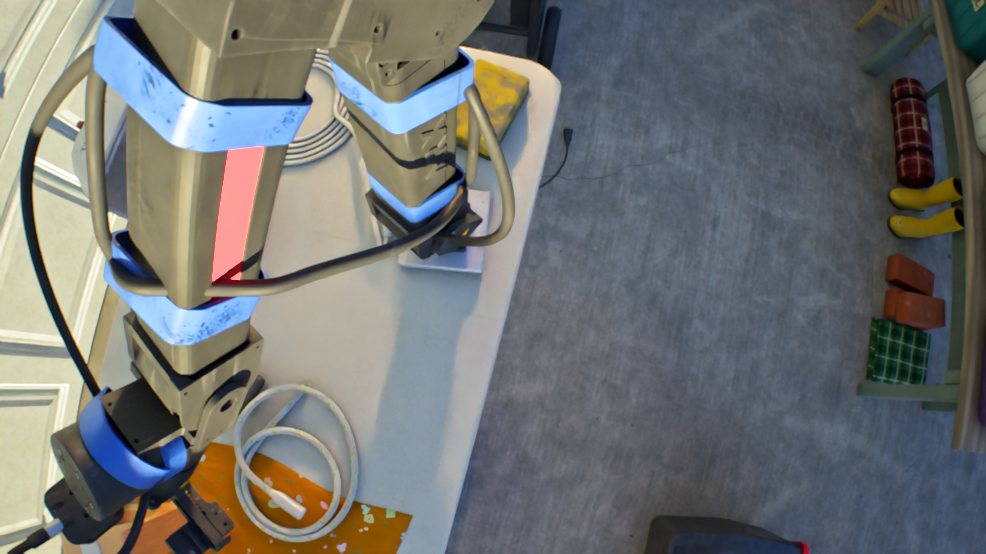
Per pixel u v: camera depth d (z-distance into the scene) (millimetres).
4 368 886
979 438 750
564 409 1210
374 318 513
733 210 1304
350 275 522
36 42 773
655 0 1441
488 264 523
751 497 1157
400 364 504
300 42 112
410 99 210
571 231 1294
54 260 1025
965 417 761
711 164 1330
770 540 977
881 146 1349
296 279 201
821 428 1187
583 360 1232
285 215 535
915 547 1100
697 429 1195
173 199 141
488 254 525
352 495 472
